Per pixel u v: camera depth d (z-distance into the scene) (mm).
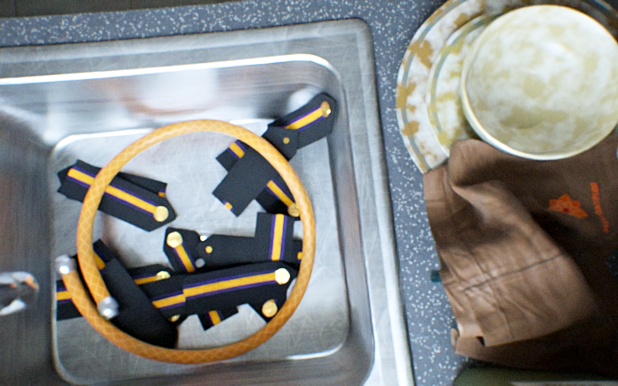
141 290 684
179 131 711
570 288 441
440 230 506
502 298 442
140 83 603
